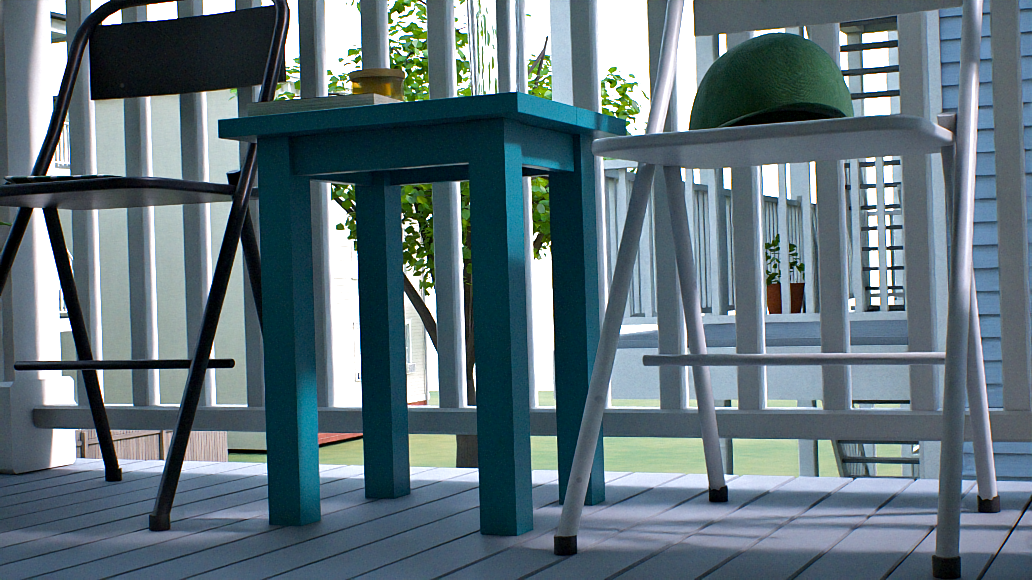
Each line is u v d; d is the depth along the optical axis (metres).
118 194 2.002
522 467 1.749
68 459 2.627
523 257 1.770
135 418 2.457
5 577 1.570
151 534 1.827
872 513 1.819
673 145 1.560
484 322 1.743
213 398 2.429
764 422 2.005
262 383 2.360
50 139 2.279
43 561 1.660
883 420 1.937
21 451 2.521
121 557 1.670
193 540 1.772
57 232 2.253
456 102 1.717
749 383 2.022
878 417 1.940
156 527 1.850
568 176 1.958
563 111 1.808
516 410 1.738
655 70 2.074
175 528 1.869
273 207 1.867
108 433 2.357
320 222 2.310
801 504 1.900
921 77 1.920
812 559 1.528
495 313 1.737
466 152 1.762
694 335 1.881
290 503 1.861
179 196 2.080
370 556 1.626
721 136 1.532
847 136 1.512
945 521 1.425
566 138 1.932
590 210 1.975
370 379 2.089
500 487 1.737
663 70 1.864
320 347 2.312
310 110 1.847
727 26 1.923
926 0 1.804
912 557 1.519
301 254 1.876
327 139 1.844
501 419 1.735
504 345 1.733
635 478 2.208
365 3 2.271
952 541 1.414
